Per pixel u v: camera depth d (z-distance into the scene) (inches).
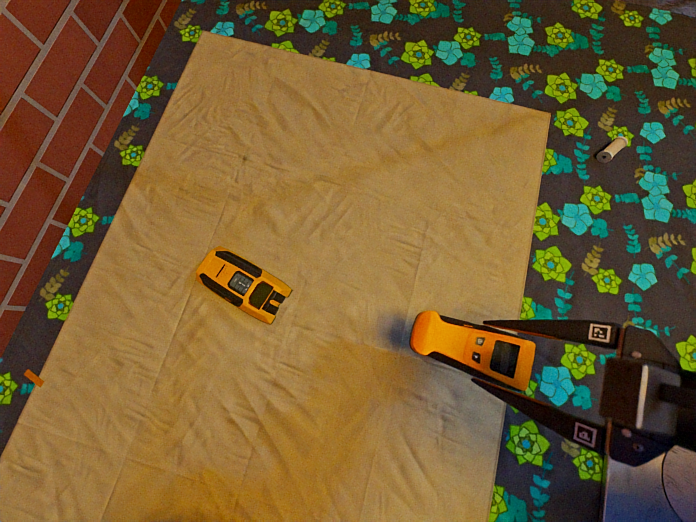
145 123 22.52
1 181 21.41
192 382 18.60
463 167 21.83
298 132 22.38
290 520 17.05
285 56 23.83
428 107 22.90
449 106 22.92
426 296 19.81
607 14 24.93
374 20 24.68
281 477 17.51
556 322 11.99
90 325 19.30
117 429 18.01
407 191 21.41
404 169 21.77
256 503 17.22
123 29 27.00
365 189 21.42
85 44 24.29
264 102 22.92
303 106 22.86
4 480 17.41
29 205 23.55
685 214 21.17
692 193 21.52
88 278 19.96
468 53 24.02
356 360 18.92
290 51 23.94
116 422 18.09
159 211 20.99
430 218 20.98
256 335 19.22
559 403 18.48
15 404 18.31
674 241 20.74
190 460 17.68
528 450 17.91
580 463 17.77
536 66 23.79
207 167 21.73
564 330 11.65
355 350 19.05
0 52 19.51
